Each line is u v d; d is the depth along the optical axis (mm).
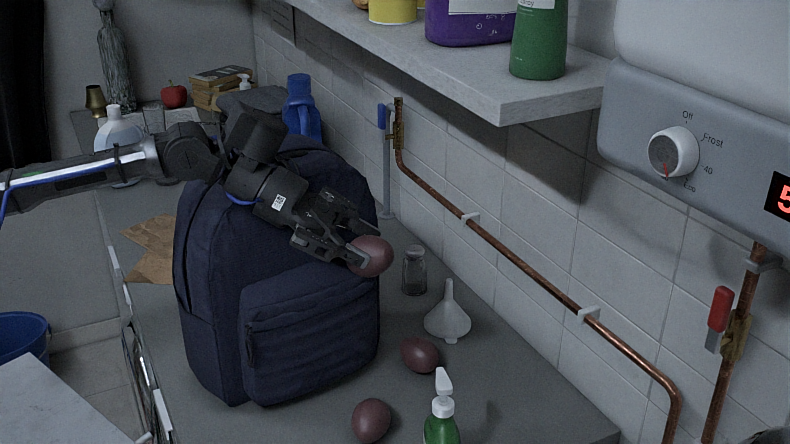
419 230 1700
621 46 607
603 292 1145
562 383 1260
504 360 1313
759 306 885
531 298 1338
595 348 1194
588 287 1177
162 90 2416
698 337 985
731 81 515
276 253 1110
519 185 1291
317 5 1325
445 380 1018
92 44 2358
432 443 1027
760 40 486
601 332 1118
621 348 1084
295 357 1155
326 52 1994
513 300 1392
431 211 1623
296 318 1125
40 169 919
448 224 1563
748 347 913
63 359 2714
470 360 1313
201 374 1210
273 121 982
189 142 928
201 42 2510
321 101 2105
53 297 2662
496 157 1339
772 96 489
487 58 1030
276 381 1160
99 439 1107
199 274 1084
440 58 1029
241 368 1172
